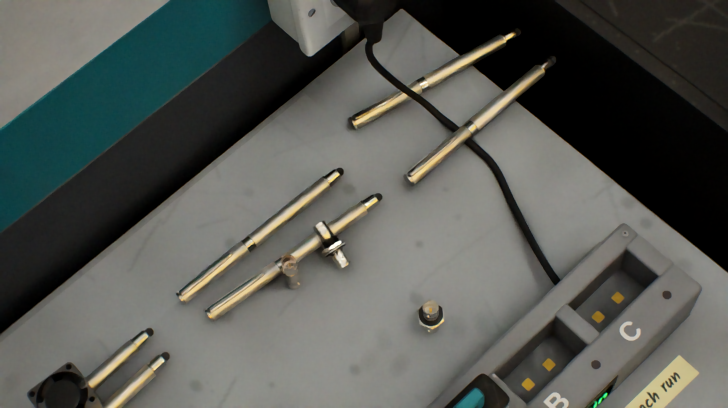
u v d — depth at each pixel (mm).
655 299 695
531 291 751
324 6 708
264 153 812
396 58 840
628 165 865
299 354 743
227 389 736
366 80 833
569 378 677
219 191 801
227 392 735
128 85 701
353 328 748
